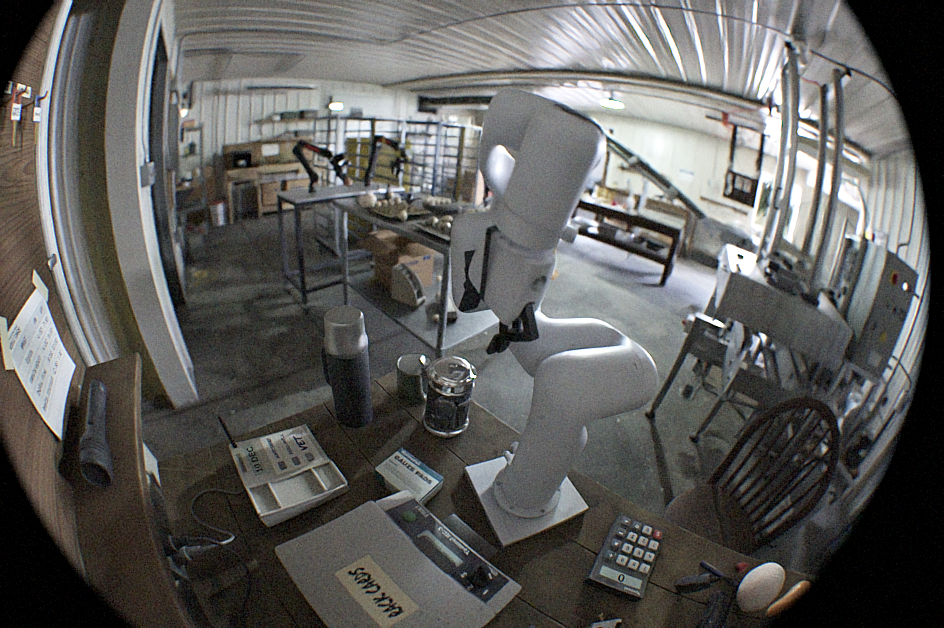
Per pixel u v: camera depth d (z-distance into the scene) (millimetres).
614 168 5924
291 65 3640
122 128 703
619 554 330
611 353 363
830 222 679
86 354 266
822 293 891
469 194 6777
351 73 4582
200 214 4168
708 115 3064
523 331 372
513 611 268
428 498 457
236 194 4712
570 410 324
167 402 1215
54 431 99
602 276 3618
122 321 973
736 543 421
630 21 1490
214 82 3624
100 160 706
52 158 472
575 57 2698
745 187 2810
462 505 460
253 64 3229
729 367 1007
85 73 462
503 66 3606
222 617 158
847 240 783
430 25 2357
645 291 3311
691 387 1440
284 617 207
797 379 697
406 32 2552
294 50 2923
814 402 437
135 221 886
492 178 417
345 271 2338
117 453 166
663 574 274
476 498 472
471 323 1962
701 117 3318
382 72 4545
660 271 4039
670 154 4966
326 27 2292
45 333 142
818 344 656
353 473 497
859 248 623
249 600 211
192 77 3076
